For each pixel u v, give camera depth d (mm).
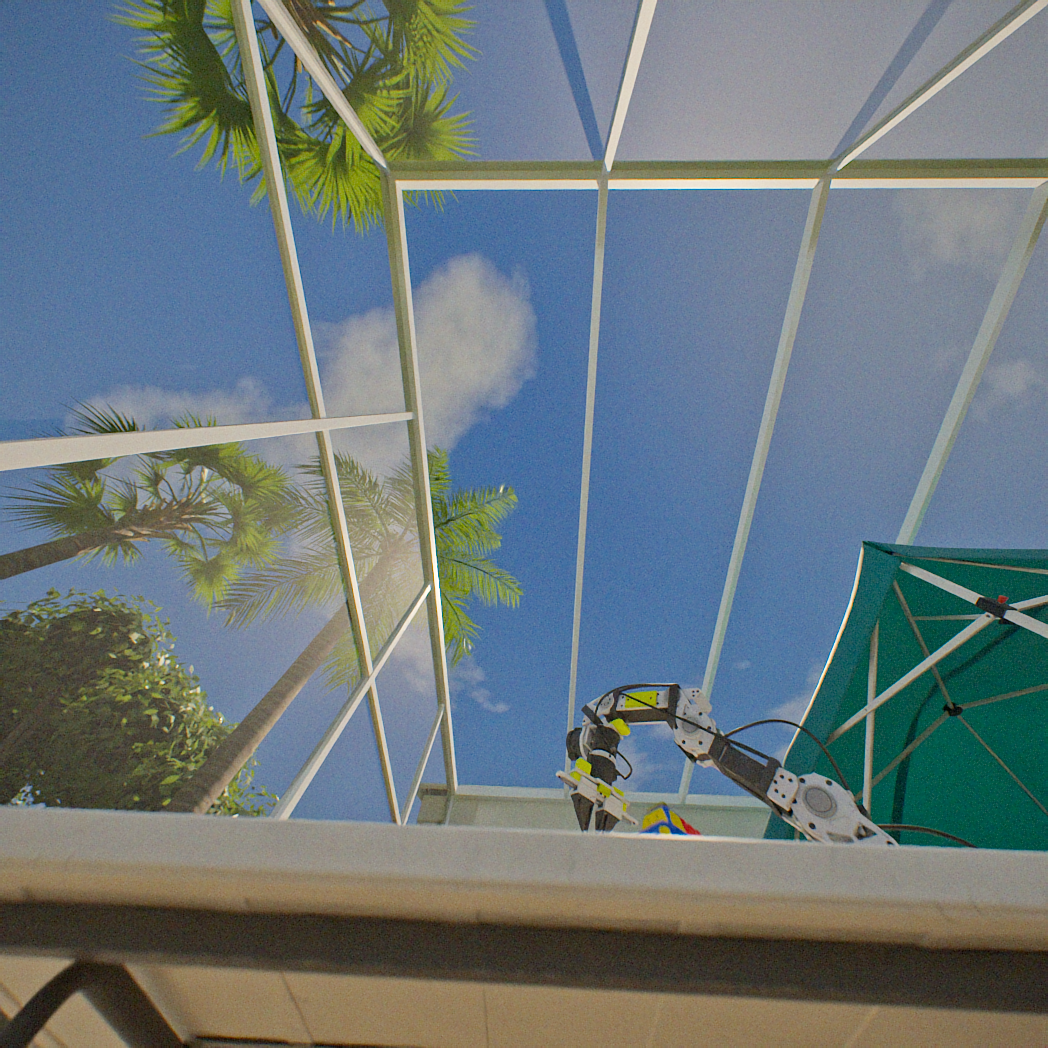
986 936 276
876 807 2643
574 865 287
